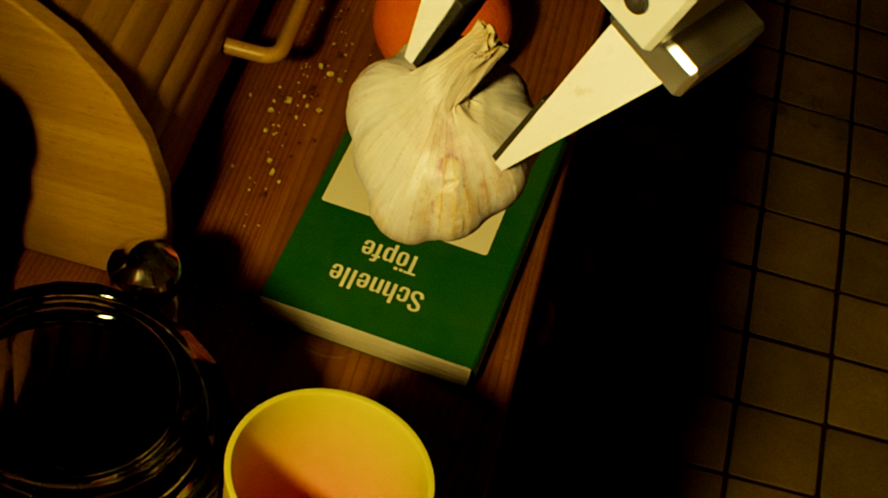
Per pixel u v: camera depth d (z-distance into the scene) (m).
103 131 0.832
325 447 0.740
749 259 2.202
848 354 2.124
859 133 2.394
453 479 0.855
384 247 0.924
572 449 1.966
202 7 0.920
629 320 2.000
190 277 0.908
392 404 0.878
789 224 2.254
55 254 0.902
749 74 2.436
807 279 2.196
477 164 0.493
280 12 1.056
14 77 0.819
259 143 0.981
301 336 0.897
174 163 0.906
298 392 0.713
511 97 0.503
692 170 2.290
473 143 0.493
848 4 2.582
